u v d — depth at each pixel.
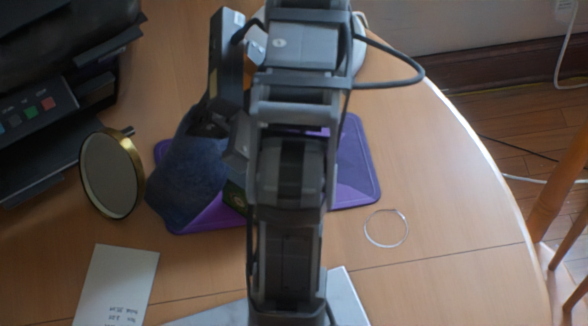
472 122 2.449
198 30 1.617
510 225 1.448
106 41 1.380
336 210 1.457
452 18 2.314
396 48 2.357
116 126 1.525
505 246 1.432
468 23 2.336
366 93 1.560
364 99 1.554
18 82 1.338
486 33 2.374
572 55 2.464
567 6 2.285
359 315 1.365
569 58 2.471
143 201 1.461
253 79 1.051
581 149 1.627
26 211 1.451
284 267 1.144
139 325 1.365
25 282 1.395
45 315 1.371
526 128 2.442
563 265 1.753
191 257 1.417
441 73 2.426
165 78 1.570
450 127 1.531
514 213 1.458
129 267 1.407
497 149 2.411
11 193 1.425
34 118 1.359
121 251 1.419
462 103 2.476
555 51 2.441
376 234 1.439
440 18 2.306
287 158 1.048
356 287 1.397
